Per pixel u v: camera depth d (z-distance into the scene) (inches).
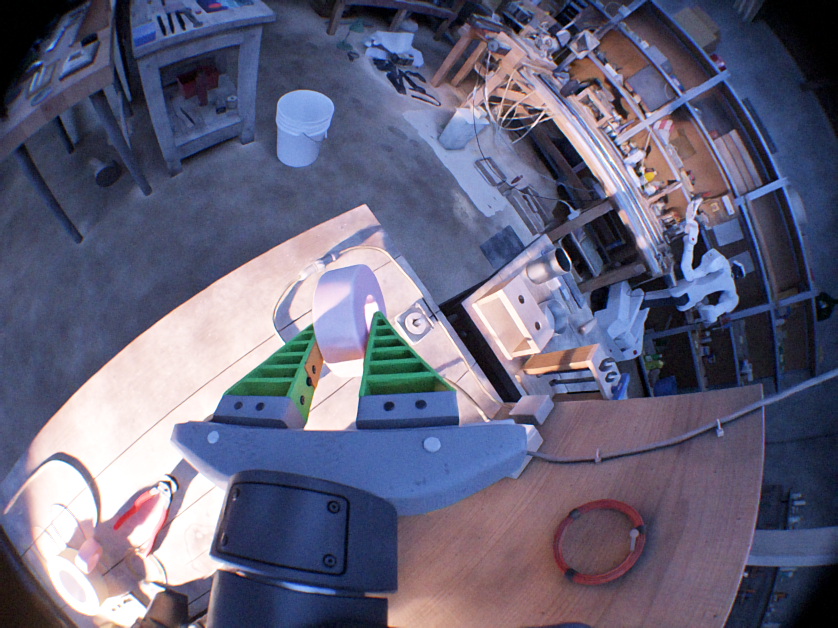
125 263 34.64
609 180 59.52
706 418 8.92
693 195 69.13
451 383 20.93
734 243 63.15
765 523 37.53
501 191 84.52
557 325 30.56
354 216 22.10
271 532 2.04
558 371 24.40
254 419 4.08
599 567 7.16
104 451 9.72
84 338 28.04
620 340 80.72
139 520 9.69
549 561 8.91
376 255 22.27
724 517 4.85
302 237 19.75
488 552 11.35
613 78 62.96
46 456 6.38
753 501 4.22
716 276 55.67
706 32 26.84
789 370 50.81
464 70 84.18
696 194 69.41
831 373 3.31
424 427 4.21
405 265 23.29
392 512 3.09
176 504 11.59
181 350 14.28
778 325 52.34
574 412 17.24
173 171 40.14
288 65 59.65
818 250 31.66
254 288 17.45
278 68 57.86
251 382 4.77
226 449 3.42
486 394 23.58
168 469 12.03
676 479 7.95
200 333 15.13
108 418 10.50
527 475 15.02
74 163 26.40
